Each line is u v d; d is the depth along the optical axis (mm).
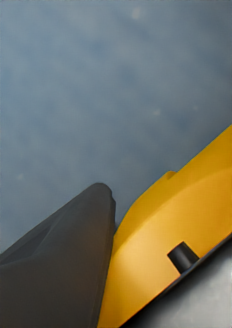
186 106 115
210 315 74
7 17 123
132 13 116
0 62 124
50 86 121
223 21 112
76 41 119
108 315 85
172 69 115
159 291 85
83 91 120
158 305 76
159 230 86
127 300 85
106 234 85
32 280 64
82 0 119
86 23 119
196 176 85
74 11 119
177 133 116
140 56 117
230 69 112
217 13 112
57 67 121
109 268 86
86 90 120
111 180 120
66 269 71
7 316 57
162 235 86
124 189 119
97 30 118
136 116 117
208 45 113
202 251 84
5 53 123
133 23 116
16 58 123
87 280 73
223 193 83
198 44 114
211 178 84
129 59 117
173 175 96
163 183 90
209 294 74
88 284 73
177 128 116
